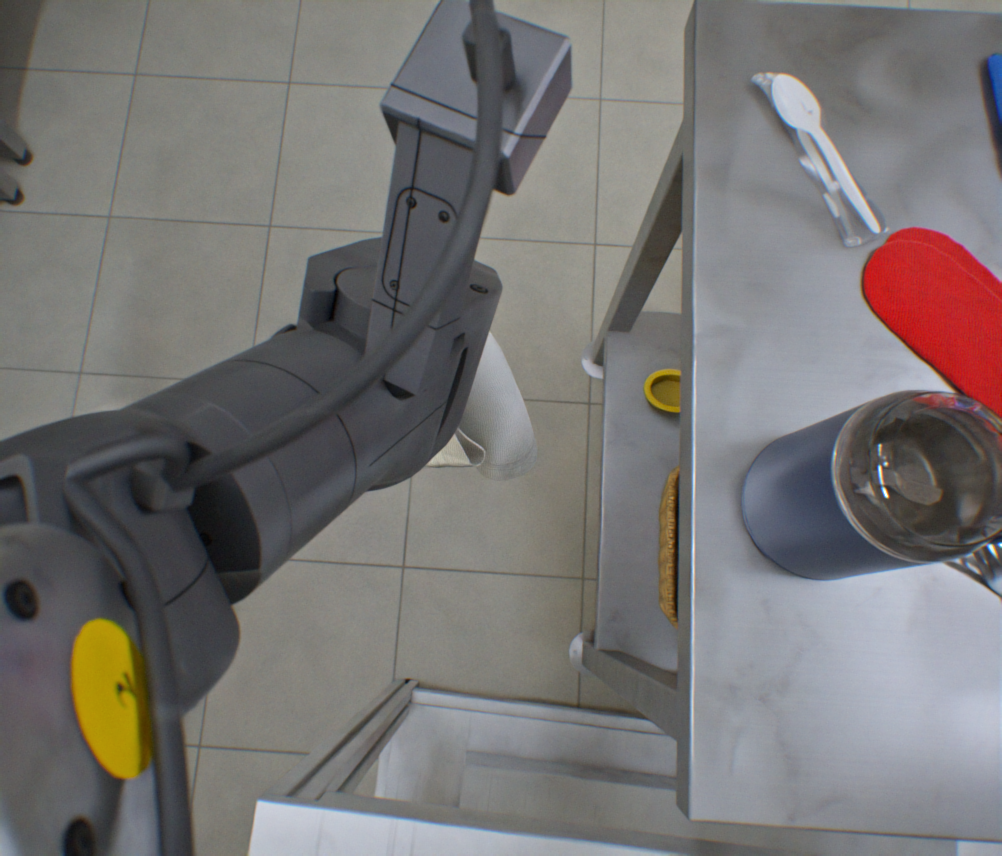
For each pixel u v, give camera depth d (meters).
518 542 1.434
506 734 1.222
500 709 1.240
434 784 1.206
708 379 0.589
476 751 1.214
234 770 1.351
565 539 1.435
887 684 0.541
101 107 1.636
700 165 0.628
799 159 0.629
